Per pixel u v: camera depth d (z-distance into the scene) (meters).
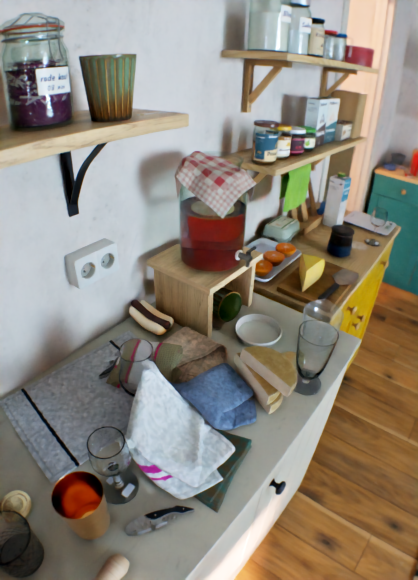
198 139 0.978
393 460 1.554
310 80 1.352
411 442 1.631
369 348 2.211
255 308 1.065
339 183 1.457
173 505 0.584
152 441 0.605
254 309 1.061
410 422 1.732
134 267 0.970
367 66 1.284
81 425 0.708
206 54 0.872
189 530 0.547
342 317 1.241
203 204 0.886
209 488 0.602
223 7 0.846
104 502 0.494
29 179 0.645
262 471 0.642
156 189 0.926
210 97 0.949
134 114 0.594
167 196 0.969
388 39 1.982
